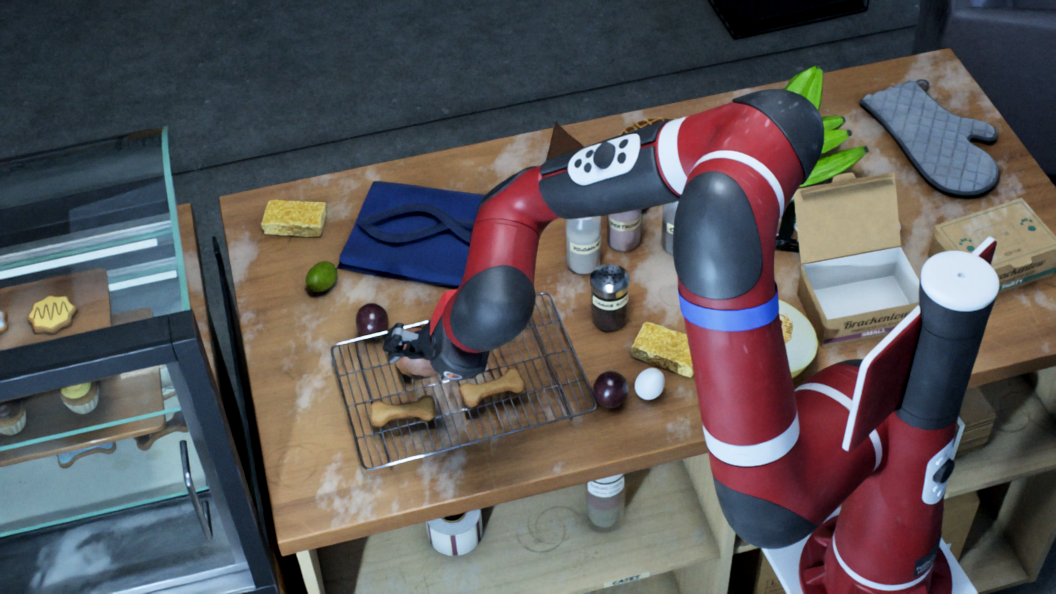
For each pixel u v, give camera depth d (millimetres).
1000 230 2277
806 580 1926
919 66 2670
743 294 1420
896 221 2252
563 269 2348
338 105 4045
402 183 2502
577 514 2490
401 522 2053
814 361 2198
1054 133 3227
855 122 2569
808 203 2224
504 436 2123
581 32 4231
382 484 2072
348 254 2355
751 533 1625
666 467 2550
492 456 2099
